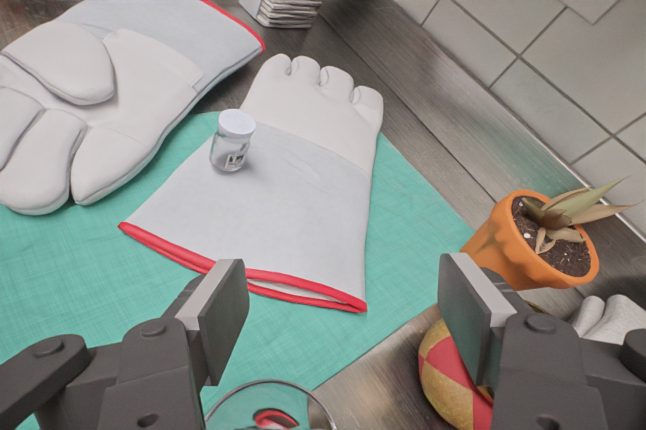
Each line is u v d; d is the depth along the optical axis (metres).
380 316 0.333
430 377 0.278
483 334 0.082
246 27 0.472
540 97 0.456
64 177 0.272
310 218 0.321
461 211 0.477
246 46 0.455
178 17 0.420
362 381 0.292
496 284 0.100
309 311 0.310
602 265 0.440
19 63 0.297
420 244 0.408
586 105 0.423
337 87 0.467
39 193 0.256
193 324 0.085
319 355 0.290
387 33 0.580
